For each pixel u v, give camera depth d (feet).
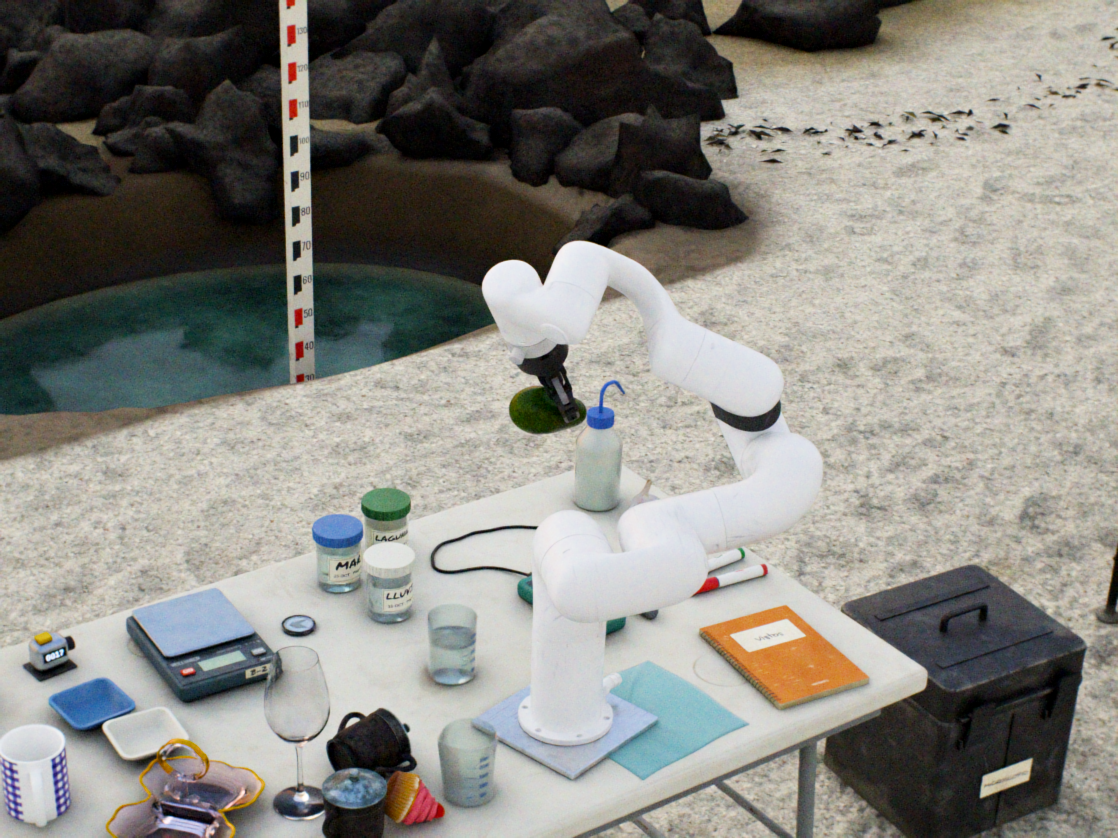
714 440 17.111
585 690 9.378
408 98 24.633
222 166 23.120
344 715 9.652
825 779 13.257
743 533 9.152
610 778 9.296
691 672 10.019
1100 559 15.652
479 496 16.237
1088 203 21.789
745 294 19.586
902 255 20.472
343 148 23.520
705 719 9.690
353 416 17.316
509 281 9.180
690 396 17.773
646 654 10.141
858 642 10.273
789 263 20.231
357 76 25.719
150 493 16.151
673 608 10.497
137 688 9.790
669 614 10.450
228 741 9.457
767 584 10.711
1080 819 12.967
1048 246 20.770
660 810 12.964
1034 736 12.658
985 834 12.809
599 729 9.494
